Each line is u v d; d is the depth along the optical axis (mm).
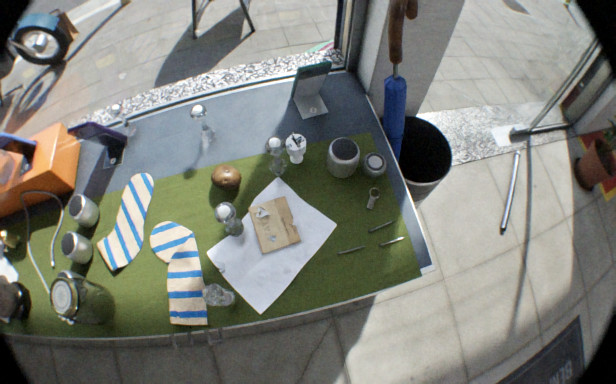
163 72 1487
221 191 579
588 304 928
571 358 822
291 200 571
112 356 902
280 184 584
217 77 746
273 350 953
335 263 524
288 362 936
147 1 1898
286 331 982
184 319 472
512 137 1315
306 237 542
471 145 1286
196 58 1520
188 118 654
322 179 589
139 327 468
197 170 598
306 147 618
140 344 936
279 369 925
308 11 1696
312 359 940
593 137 1371
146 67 1516
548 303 965
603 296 928
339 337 972
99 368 872
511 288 1012
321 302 497
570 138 1347
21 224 541
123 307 481
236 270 513
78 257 470
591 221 1116
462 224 1133
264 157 608
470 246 1094
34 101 1502
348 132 634
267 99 671
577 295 959
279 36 1579
